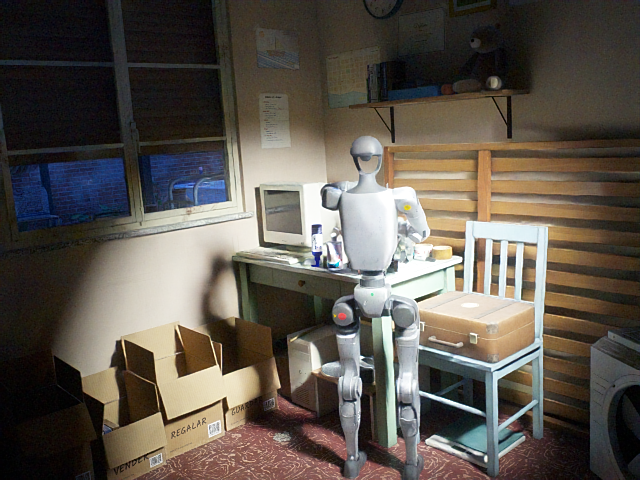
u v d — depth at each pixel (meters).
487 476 2.437
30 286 2.643
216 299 3.277
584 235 2.601
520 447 2.635
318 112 3.655
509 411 2.911
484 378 2.392
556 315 2.731
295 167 3.570
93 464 2.580
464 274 2.871
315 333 3.148
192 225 3.107
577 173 2.620
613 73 2.452
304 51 3.549
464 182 3.005
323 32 3.570
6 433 2.324
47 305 2.696
